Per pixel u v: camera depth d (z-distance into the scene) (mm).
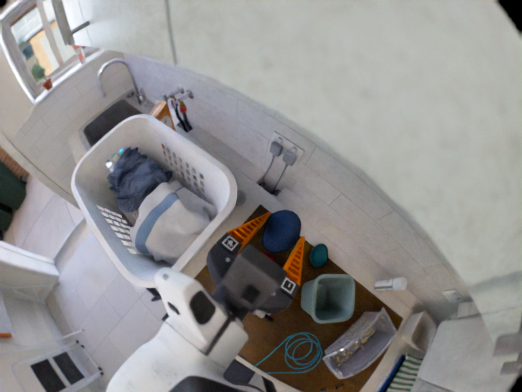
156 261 520
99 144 471
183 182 675
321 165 529
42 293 940
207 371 120
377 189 435
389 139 55
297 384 437
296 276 254
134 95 946
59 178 854
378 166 67
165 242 455
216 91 577
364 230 587
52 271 1080
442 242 60
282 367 467
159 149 620
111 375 868
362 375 440
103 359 927
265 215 324
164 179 516
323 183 579
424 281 486
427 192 55
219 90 564
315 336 520
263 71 71
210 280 577
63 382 390
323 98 63
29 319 584
